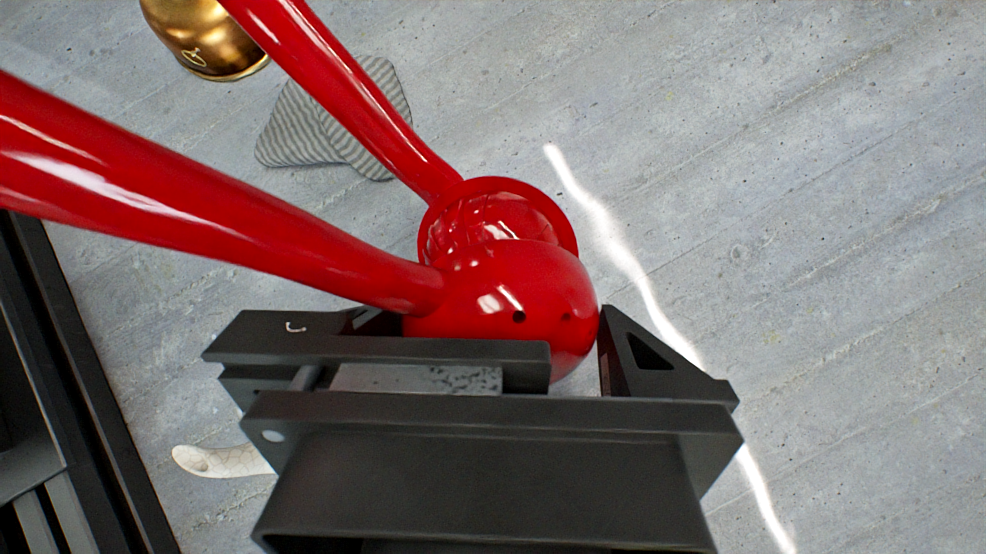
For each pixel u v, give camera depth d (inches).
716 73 9.40
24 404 8.25
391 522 2.44
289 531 2.41
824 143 9.06
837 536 8.39
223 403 9.78
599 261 9.28
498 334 4.39
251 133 10.30
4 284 8.74
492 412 2.94
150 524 9.26
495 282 4.39
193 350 9.96
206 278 10.08
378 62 9.66
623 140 9.46
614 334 5.06
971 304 8.52
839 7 9.27
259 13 5.08
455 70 9.96
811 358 8.71
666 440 2.87
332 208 9.94
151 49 10.76
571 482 2.64
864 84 9.08
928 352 8.52
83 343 9.98
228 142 10.34
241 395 3.87
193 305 10.06
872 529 8.34
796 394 8.68
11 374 8.33
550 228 5.98
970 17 9.00
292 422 2.91
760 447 8.66
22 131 1.98
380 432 2.95
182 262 10.18
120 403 10.01
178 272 10.16
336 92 5.55
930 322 8.57
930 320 8.57
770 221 9.02
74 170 2.16
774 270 8.93
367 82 5.57
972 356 8.44
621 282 9.20
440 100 9.93
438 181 6.35
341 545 3.78
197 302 10.05
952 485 8.28
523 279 4.43
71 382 9.48
